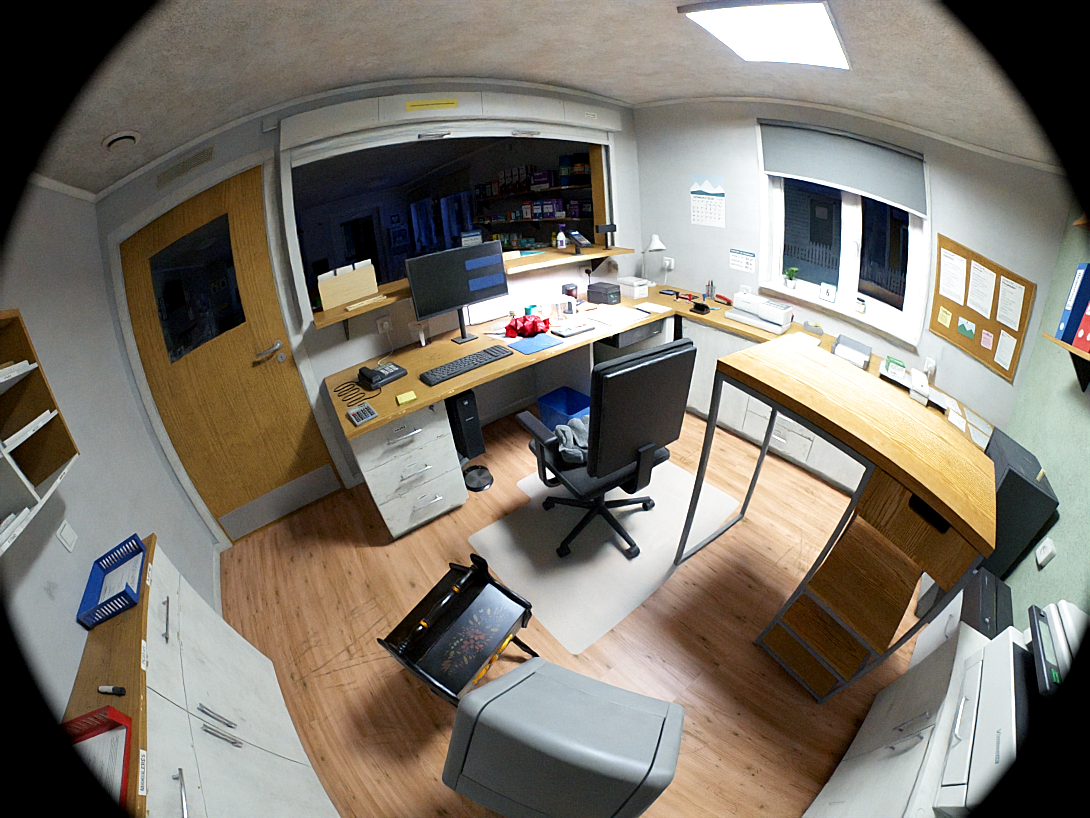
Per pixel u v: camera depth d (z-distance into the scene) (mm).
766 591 1340
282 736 634
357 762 759
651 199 2616
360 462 1456
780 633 1090
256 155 983
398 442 1545
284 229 1324
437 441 1674
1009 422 717
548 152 3188
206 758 216
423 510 1768
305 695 971
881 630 620
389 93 1259
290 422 1751
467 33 850
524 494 2044
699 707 966
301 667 1090
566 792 331
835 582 838
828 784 402
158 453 1155
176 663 372
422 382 1608
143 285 806
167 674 303
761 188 1843
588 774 330
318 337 1701
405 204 6550
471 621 892
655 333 2258
